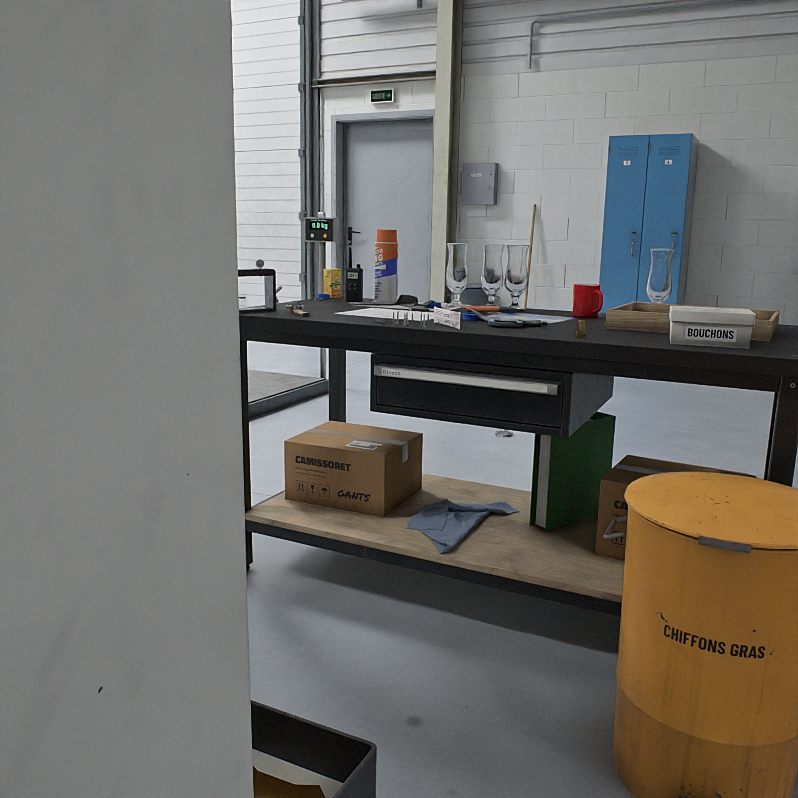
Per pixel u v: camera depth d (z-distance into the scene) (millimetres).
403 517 2333
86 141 223
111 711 258
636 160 5662
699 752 1339
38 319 215
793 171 5658
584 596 1896
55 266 219
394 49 6891
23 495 217
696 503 1354
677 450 3829
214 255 280
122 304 243
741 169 5811
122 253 240
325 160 7402
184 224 264
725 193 5893
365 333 1997
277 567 2429
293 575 2375
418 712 1707
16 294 208
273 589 2280
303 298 7695
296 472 2428
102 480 243
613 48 6069
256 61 7441
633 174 5690
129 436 252
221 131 276
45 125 210
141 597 265
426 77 6692
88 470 238
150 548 267
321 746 974
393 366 1998
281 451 3695
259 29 7364
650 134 6054
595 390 2069
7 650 218
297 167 7450
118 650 258
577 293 2243
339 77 7171
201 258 274
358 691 1782
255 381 4919
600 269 5928
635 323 1963
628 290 5863
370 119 7120
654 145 5587
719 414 4619
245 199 7791
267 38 7342
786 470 1629
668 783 1386
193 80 260
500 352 1877
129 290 245
